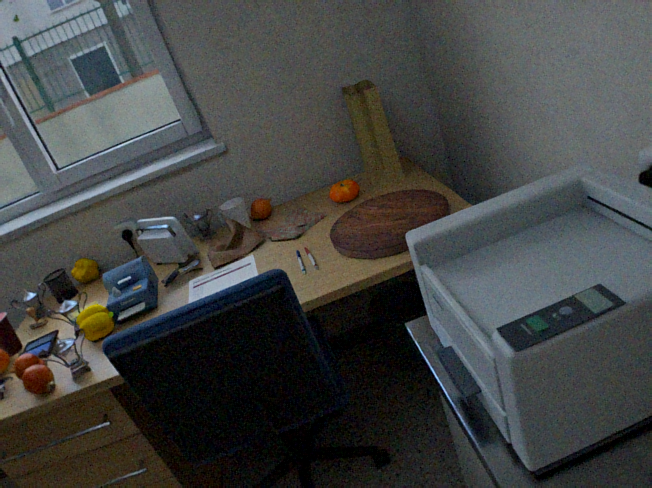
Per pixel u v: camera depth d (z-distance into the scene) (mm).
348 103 1593
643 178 767
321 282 1233
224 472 1780
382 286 2096
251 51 1618
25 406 1167
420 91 1784
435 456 1561
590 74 903
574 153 1061
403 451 1618
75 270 1712
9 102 1658
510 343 555
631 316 554
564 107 1030
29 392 1220
